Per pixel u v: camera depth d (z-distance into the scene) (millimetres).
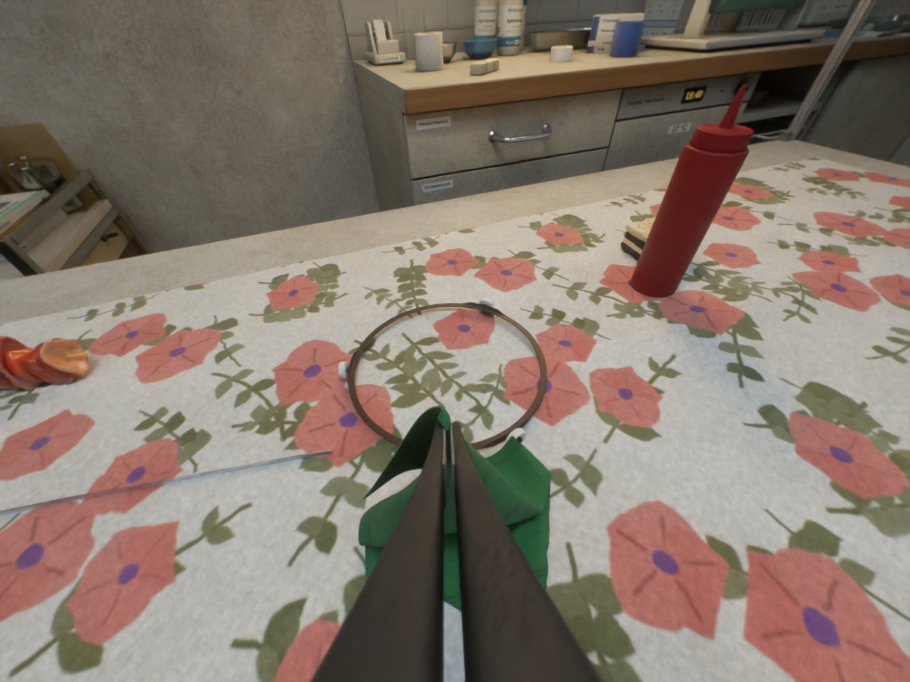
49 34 781
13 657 204
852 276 434
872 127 1126
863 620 203
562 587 219
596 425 302
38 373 341
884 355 347
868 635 198
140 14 808
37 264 670
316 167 1140
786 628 201
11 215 720
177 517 259
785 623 203
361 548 239
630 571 224
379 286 466
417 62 747
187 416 324
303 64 964
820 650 194
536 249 521
